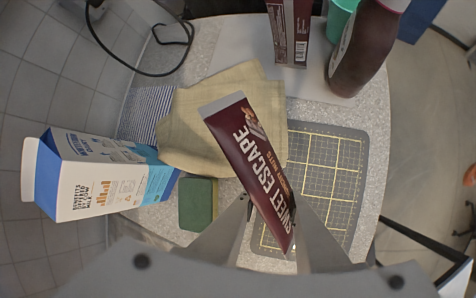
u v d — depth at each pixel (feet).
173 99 1.081
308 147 0.891
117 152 0.658
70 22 0.585
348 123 0.855
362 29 0.415
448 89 2.638
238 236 0.317
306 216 0.362
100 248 1.118
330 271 0.183
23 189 0.279
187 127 1.062
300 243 0.305
